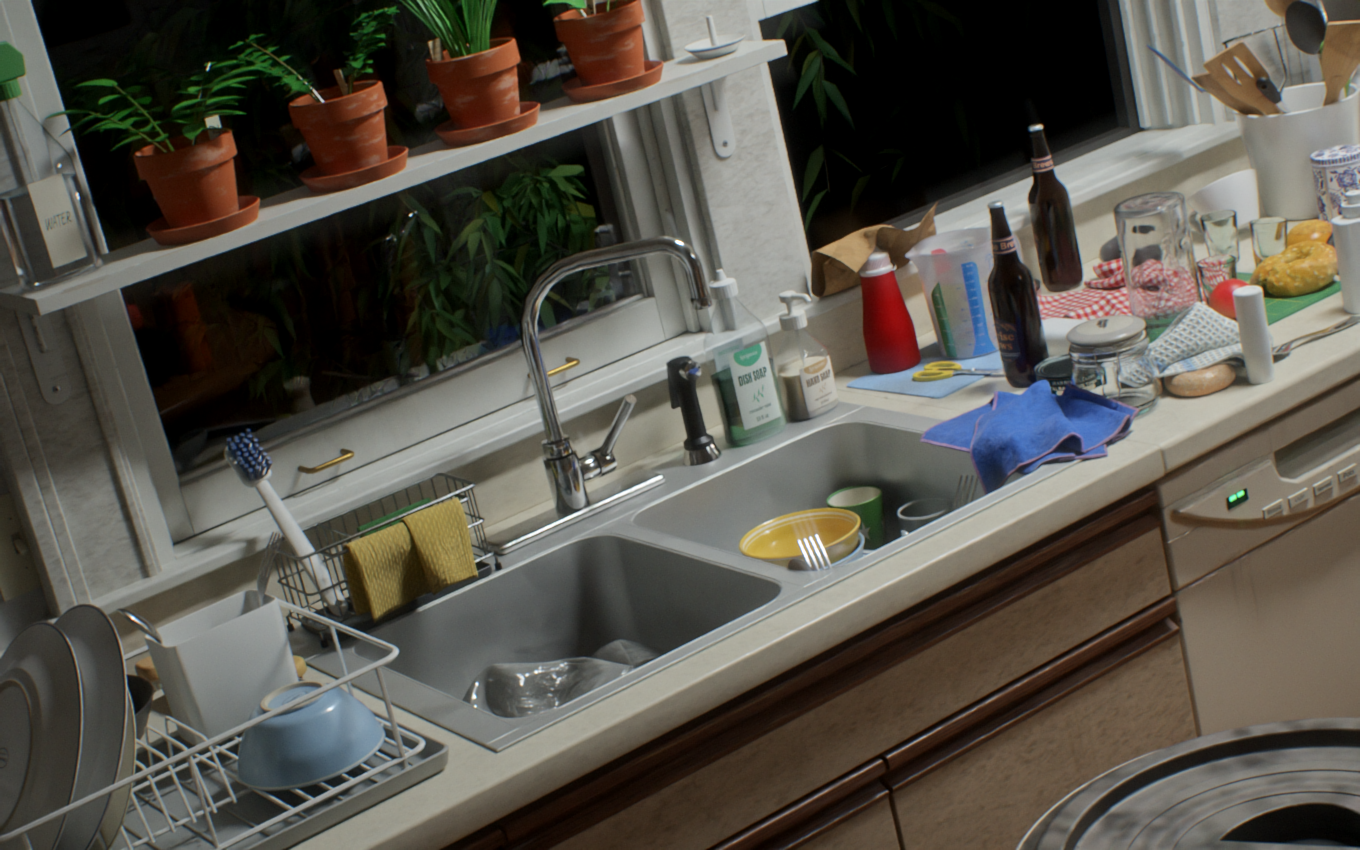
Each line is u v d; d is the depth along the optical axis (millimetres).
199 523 2837
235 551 2772
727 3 3090
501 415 3023
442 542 2711
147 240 2677
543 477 3022
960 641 2604
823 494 3065
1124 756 2772
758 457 2998
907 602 2527
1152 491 2737
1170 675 2798
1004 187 3625
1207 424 2753
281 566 2765
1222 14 3601
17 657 2274
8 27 2588
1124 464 2685
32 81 2656
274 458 2881
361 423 2941
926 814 2608
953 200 3572
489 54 2764
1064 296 3352
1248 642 2874
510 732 2359
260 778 2296
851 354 3279
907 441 2969
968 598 2596
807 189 4560
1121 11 3708
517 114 2820
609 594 2878
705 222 3132
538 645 2848
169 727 2590
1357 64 3337
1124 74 3736
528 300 2846
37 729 2177
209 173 2595
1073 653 2700
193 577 2747
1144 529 2739
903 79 5453
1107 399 2786
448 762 2332
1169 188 3583
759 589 2612
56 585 2665
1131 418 2760
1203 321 2896
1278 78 3687
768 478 3011
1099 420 2779
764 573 2608
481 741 2353
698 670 2406
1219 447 2809
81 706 2153
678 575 2749
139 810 2246
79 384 2663
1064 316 3214
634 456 3097
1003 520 2604
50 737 2166
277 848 2218
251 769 2304
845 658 2508
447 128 2862
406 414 2975
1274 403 2811
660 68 2901
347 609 2722
